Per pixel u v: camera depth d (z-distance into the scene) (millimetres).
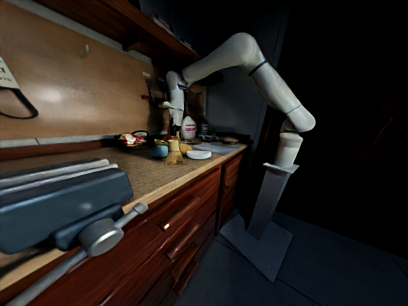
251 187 1154
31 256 118
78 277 159
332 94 713
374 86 623
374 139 660
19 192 95
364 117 679
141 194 216
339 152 794
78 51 401
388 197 748
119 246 197
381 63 590
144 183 253
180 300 533
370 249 787
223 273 634
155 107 684
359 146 728
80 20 379
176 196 302
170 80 502
